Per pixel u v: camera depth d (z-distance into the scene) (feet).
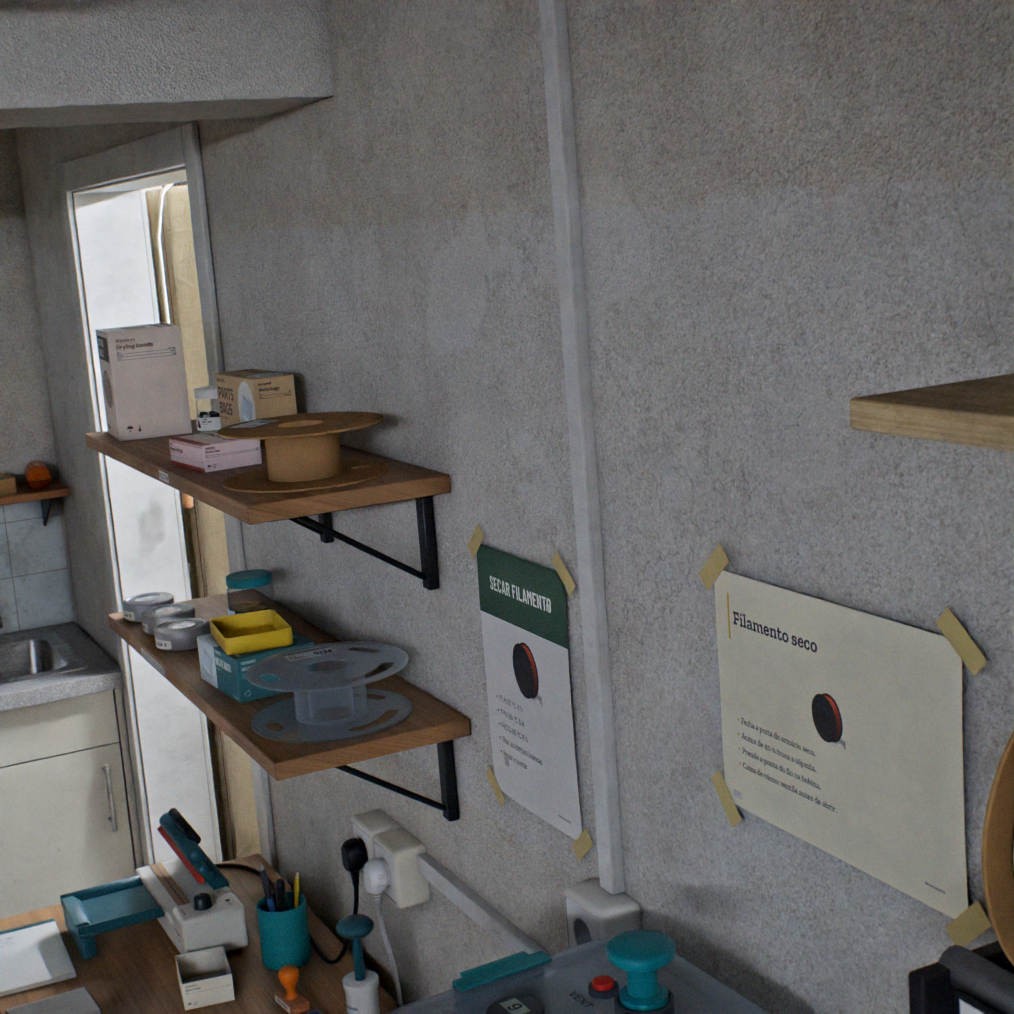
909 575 3.664
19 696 11.934
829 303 3.783
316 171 6.833
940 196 3.388
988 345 3.323
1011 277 3.235
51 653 13.270
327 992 7.222
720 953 4.701
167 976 7.500
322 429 5.916
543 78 4.890
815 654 3.995
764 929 4.459
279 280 7.508
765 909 4.439
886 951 3.958
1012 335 3.257
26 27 5.938
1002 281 3.260
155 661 7.422
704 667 4.544
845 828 3.991
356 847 7.090
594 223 4.738
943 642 3.552
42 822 12.267
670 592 4.654
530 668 5.578
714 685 4.509
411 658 6.663
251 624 7.007
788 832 4.277
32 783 12.193
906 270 3.519
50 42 5.983
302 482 6.003
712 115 4.105
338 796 7.864
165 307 11.675
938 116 3.357
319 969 7.451
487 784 6.120
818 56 3.685
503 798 5.968
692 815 4.730
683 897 4.853
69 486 13.387
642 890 5.090
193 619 7.695
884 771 3.806
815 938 4.235
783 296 3.943
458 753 6.343
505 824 6.018
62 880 12.396
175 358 7.763
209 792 12.565
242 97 6.344
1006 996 2.600
